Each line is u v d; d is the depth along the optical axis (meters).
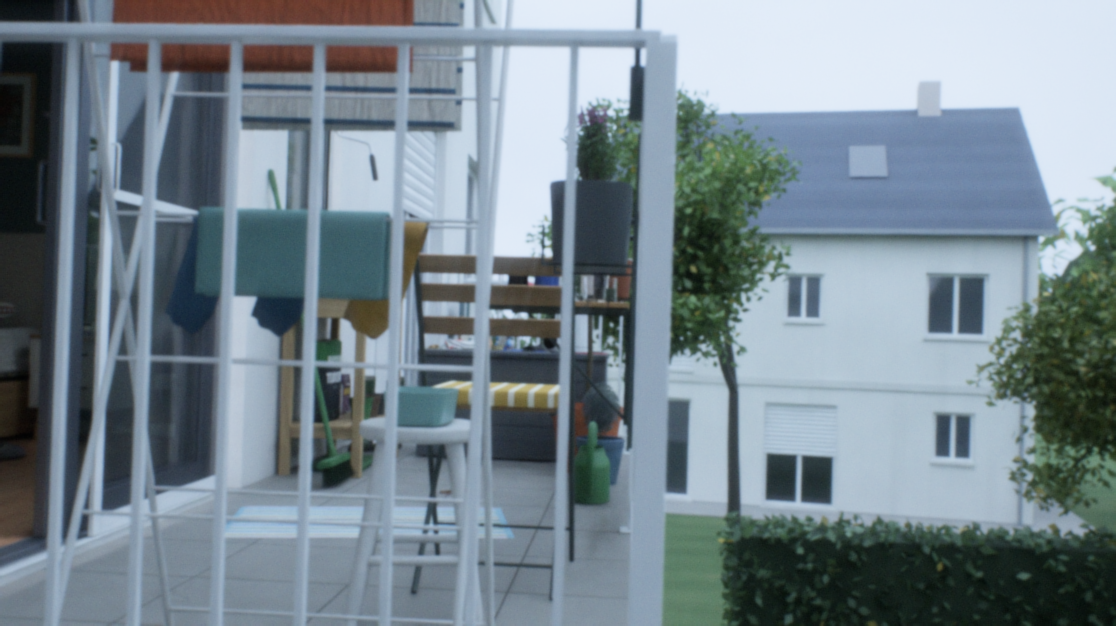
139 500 1.299
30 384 5.100
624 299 4.208
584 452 3.812
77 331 2.960
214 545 1.291
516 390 2.543
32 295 5.431
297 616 1.282
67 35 1.309
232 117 1.300
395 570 2.676
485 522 1.740
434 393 2.034
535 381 4.903
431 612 2.298
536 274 2.436
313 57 1.407
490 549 1.756
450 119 1.822
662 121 1.248
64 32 1.304
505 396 2.516
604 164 1.968
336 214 1.574
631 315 3.047
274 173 4.078
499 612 2.315
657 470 1.240
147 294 1.304
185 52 1.420
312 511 3.444
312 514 3.390
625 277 3.962
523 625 2.220
